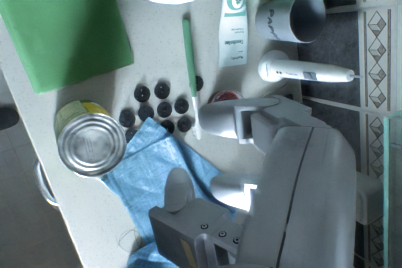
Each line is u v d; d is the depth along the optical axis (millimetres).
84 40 431
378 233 572
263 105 198
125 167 503
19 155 1220
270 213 121
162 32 483
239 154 598
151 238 550
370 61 476
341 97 547
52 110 441
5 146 1193
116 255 535
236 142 589
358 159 559
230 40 527
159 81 498
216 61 533
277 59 555
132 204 518
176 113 523
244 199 231
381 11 437
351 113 540
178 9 485
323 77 461
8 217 1254
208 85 537
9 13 390
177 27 491
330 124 591
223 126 214
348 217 120
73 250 1400
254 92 581
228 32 521
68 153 367
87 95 457
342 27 501
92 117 370
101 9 428
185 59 509
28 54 410
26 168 1242
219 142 573
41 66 419
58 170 463
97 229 510
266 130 181
